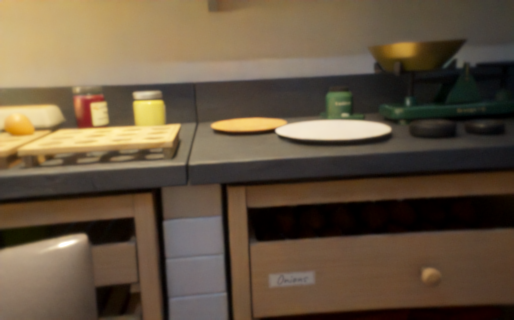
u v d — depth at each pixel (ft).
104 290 3.269
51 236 3.069
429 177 2.547
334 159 2.365
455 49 3.002
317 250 2.574
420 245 2.623
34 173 2.247
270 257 2.556
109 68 3.754
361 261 2.612
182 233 2.556
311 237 3.242
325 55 3.896
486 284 2.708
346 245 2.583
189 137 3.082
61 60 3.710
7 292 1.815
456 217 3.461
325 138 2.550
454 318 3.445
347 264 2.608
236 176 2.335
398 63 3.075
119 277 2.495
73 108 3.717
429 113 3.190
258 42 3.819
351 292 2.647
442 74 3.943
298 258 2.573
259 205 2.492
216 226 2.566
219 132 3.246
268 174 2.349
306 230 3.269
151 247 2.470
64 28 3.663
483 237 2.644
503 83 3.381
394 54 3.073
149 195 2.408
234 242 2.510
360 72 3.956
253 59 3.845
